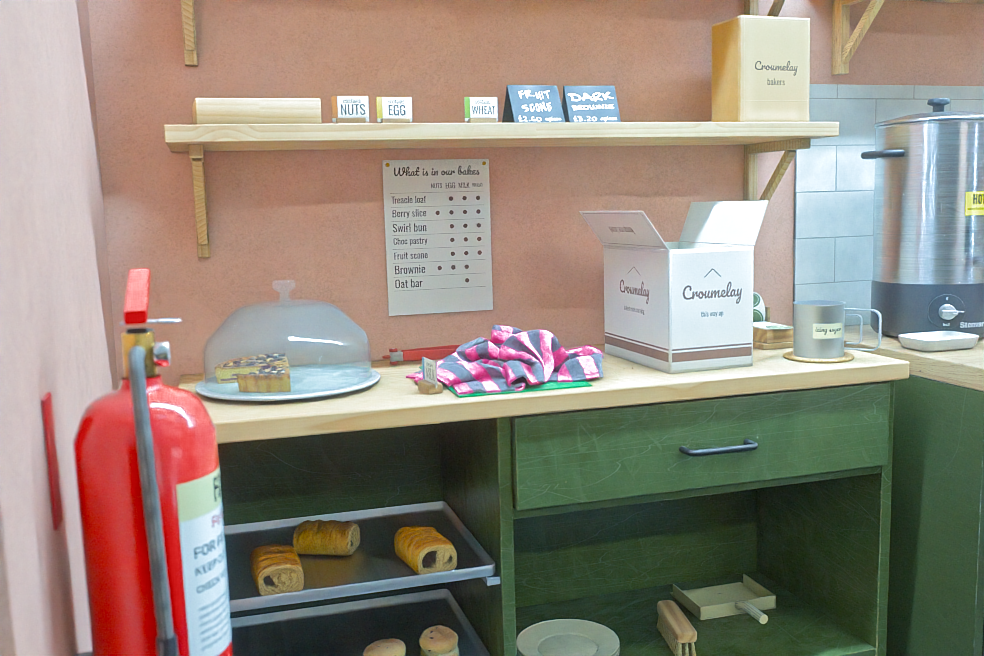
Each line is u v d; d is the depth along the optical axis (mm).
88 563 999
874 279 1987
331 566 1604
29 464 905
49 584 961
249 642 1732
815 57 2061
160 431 975
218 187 1747
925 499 1751
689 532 2098
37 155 1059
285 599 1452
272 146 1648
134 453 963
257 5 1728
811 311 1700
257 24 1732
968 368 1629
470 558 1623
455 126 1602
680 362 1631
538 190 1920
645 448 1562
